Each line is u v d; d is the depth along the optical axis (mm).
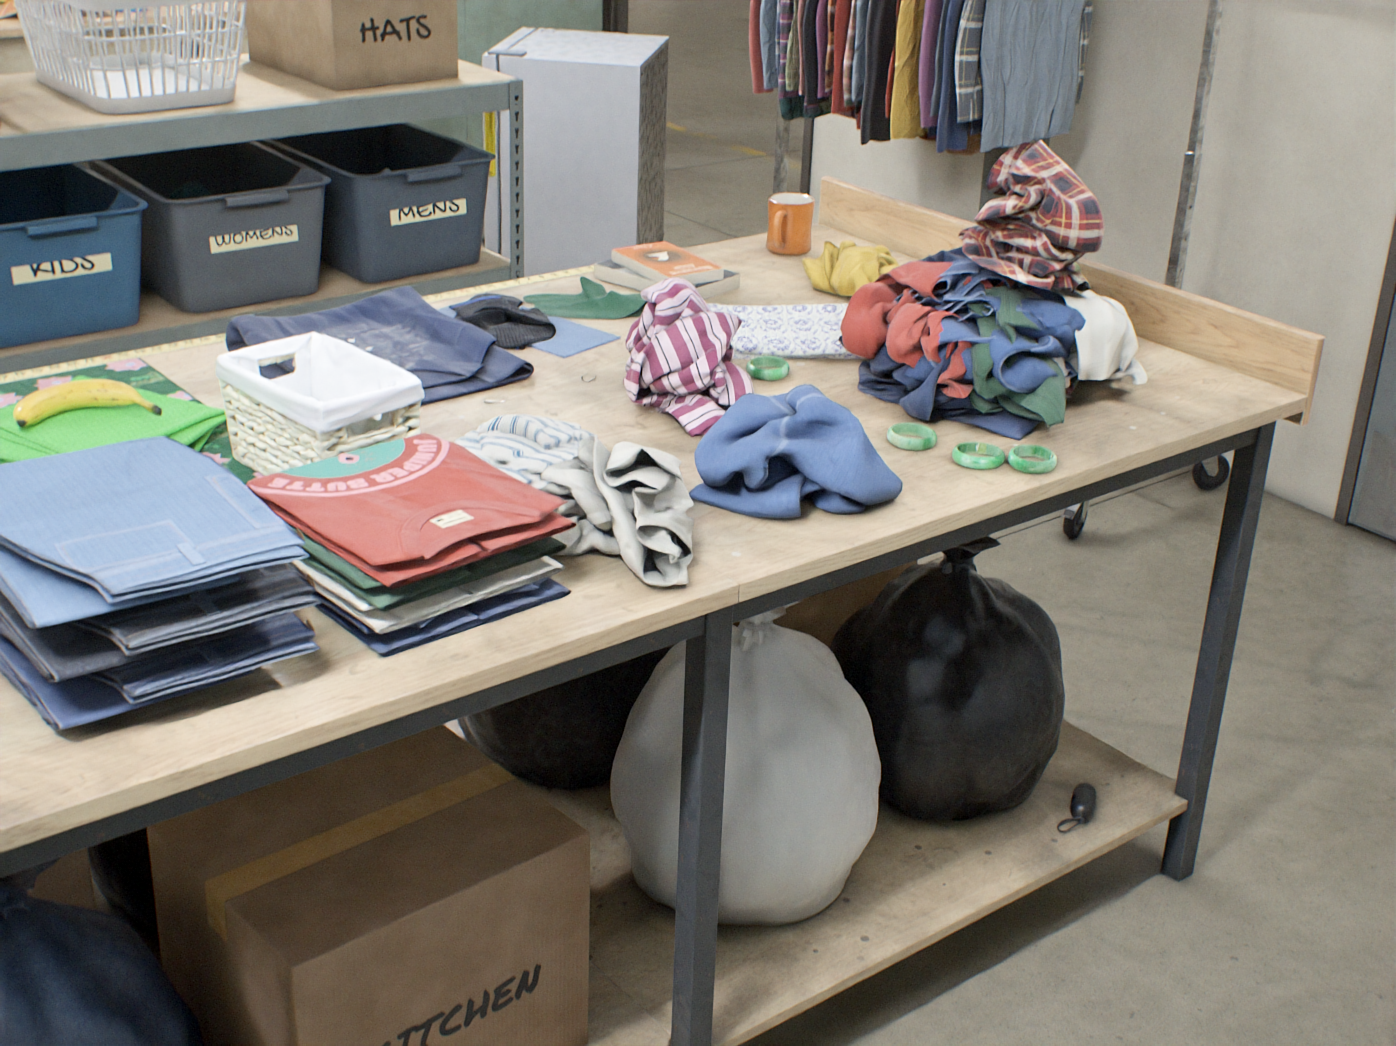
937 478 2329
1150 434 2499
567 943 2273
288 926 2040
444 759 2369
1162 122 4541
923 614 2798
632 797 2570
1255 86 4305
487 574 1908
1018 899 2959
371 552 1840
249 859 2153
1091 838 2850
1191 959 2834
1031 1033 2662
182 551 1703
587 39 5277
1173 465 2569
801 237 3217
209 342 2692
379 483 1999
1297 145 4252
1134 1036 2664
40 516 1765
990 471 2357
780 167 5158
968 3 4180
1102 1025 2684
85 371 2563
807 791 2495
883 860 2775
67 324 3668
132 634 1666
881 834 2838
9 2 5179
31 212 4024
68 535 1727
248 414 2223
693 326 2476
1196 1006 2731
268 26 4054
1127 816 2911
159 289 3922
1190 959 2834
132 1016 1947
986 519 2336
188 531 1747
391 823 2231
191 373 2574
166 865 2197
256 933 2029
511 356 2602
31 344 3641
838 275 2997
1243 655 3757
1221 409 2599
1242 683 3648
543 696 2808
